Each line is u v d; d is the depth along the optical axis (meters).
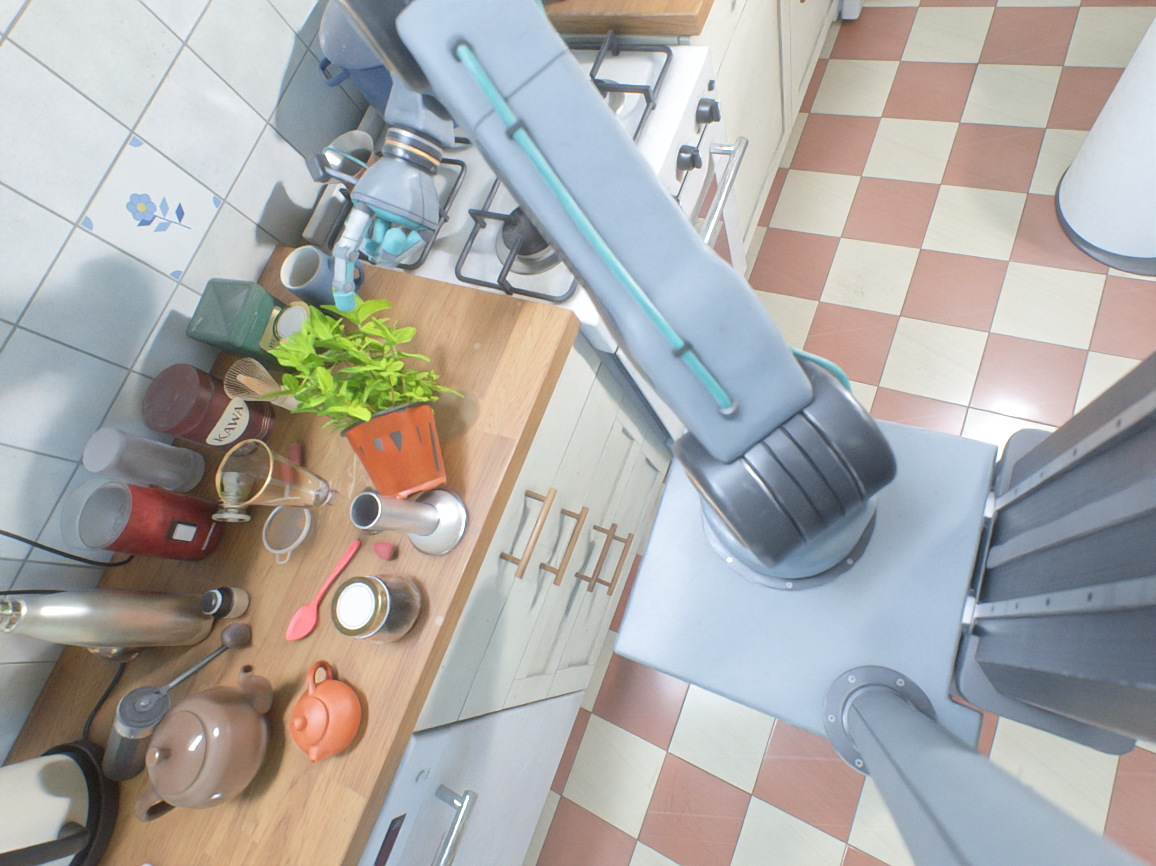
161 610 0.796
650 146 0.948
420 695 0.766
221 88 0.931
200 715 0.722
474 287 0.973
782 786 1.365
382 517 0.668
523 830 1.325
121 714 0.728
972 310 1.543
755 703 0.566
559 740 1.376
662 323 0.360
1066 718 0.481
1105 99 1.597
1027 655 0.396
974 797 0.189
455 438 0.839
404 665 0.762
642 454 1.349
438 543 0.775
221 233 0.990
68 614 0.702
